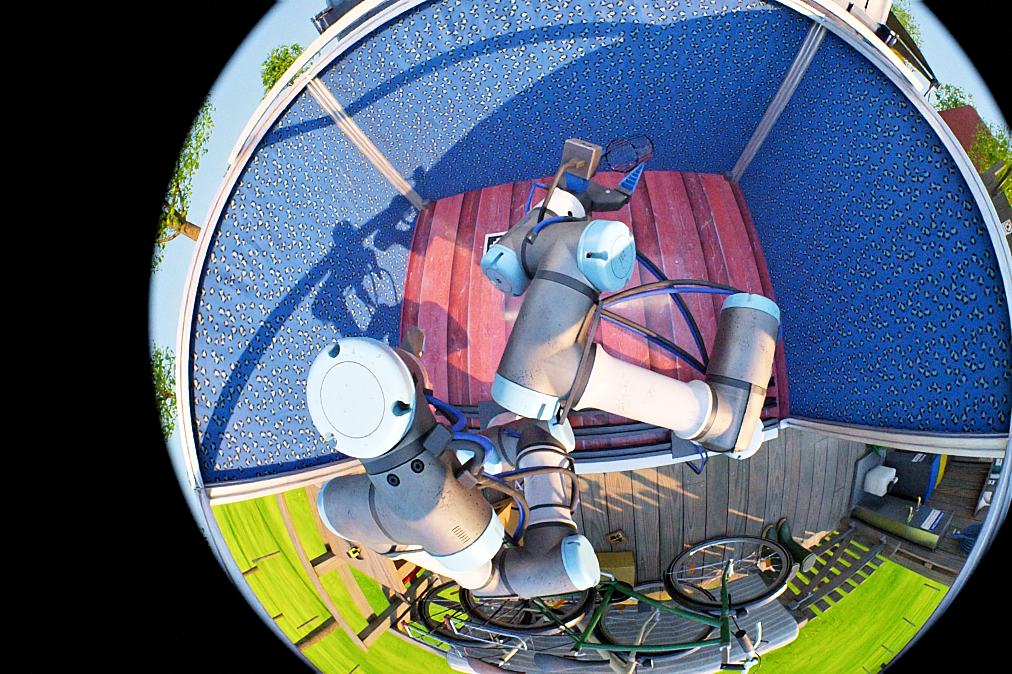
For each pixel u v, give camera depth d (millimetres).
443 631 447
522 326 196
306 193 268
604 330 667
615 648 402
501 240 254
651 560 1121
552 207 281
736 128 562
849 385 387
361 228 483
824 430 431
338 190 370
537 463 344
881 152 207
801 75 302
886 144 187
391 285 634
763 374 228
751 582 866
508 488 160
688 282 275
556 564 195
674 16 257
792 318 605
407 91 333
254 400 144
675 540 1152
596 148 255
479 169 680
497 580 181
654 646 389
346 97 249
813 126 357
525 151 646
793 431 1279
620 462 598
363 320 507
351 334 458
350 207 427
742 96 445
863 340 351
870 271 319
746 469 1242
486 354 655
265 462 126
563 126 574
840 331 422
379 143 441
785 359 643
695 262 707
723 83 417
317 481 231
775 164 551
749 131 564
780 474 1219
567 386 192
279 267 228
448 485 112
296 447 220
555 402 198
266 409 169
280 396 213
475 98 428
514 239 248
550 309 195
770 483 1209
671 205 749
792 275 588
